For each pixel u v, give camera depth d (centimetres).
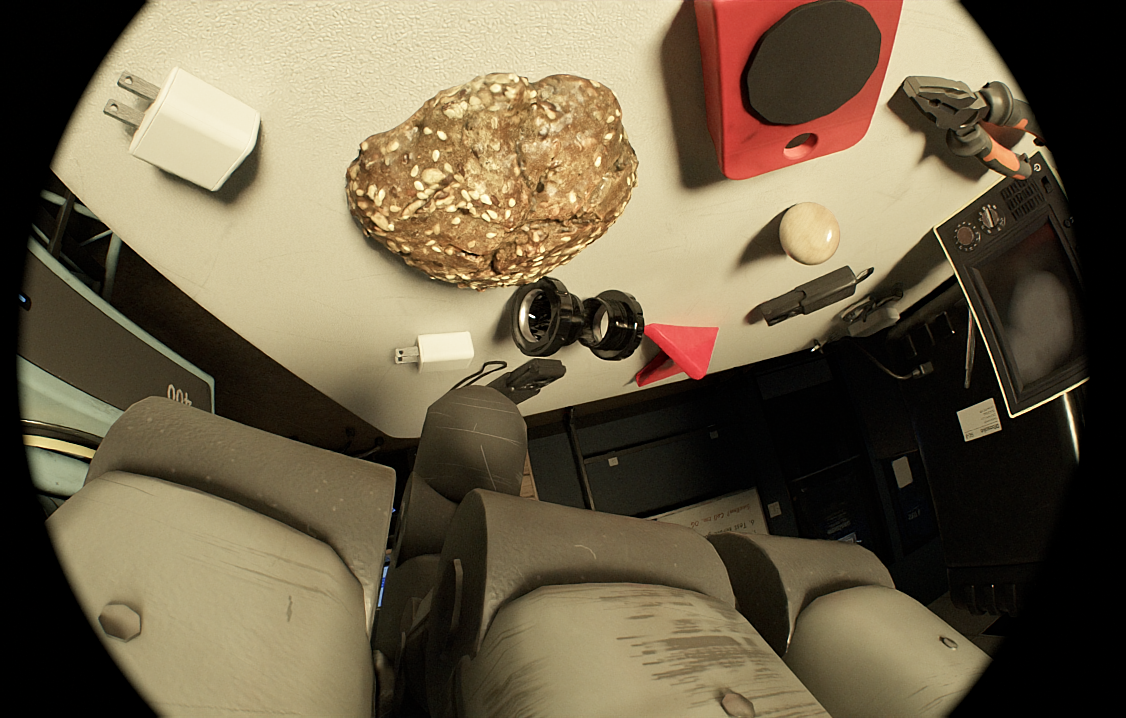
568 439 390.4
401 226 17.3
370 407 45.8
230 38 10.2
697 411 399.4
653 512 370.7
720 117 16.4
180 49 9.6
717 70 14.1
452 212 16.8
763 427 394.8
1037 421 37.4
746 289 39.5
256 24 10.1
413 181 16.1
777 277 38.4
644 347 48.1
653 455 386.5
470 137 15.0
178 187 14.5
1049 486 34.9
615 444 389.4
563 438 390.7
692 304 39.9
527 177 16.2
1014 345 28.5
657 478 380.1
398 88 14.3
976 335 47.0
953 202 30.8
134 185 13.3
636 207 24.7
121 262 89.7
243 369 166.2
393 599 8.2
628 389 63.9
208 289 21.2
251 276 21.5
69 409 18.1
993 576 43.6
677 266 32.4
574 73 15.5
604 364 50.4
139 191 13.7
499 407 10.5
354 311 27.8
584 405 360.0
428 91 14.8
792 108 15.8
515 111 14.8
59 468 22.3
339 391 39.7
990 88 16.4
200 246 18.1
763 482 378.5
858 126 17.6
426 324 31.9
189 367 33.0
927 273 47.9
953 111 17.6
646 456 386.2
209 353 146.9
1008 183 26.7
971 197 30.3
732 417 397.7
